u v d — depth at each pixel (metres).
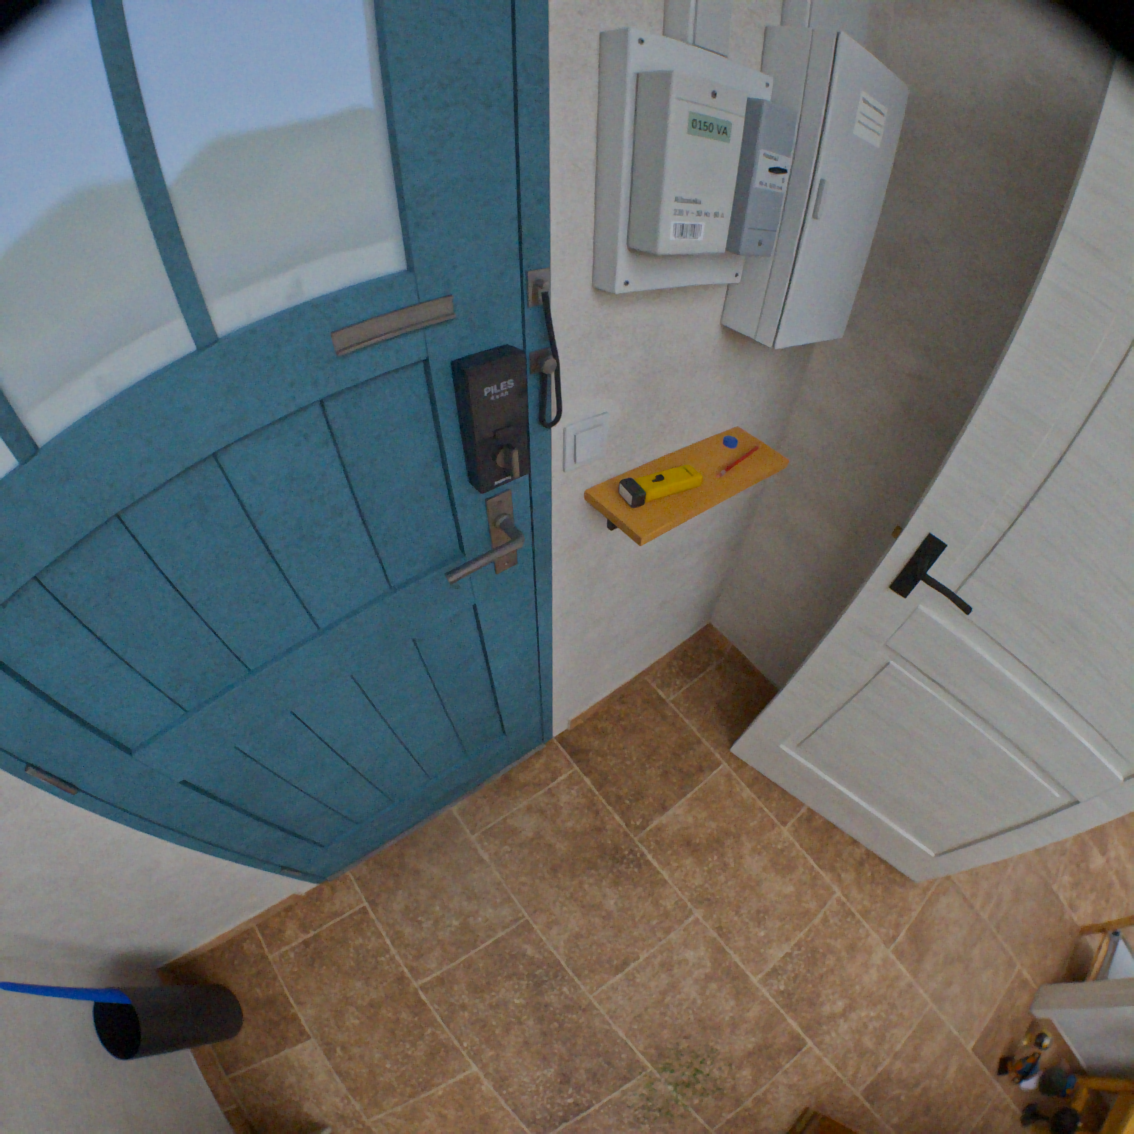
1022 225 0.323
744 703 1.644
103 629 0.397
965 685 0.729
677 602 1.400
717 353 0.691
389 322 0.383
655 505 0.744
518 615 0.922
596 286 0.468
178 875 0.779
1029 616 0.554
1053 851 1.189
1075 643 0.498
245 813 0.811
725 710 1.631
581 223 0.398
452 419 0.520
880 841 1.243
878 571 0.747
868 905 1.217
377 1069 0.983
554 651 1.125
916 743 0.923
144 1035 0.622
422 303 0.383
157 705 0.518
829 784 1.260
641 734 1.589
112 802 0.537
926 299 0.564
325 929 1.218
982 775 0.809
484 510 0.665
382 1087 0.951
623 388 0.640
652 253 0.389
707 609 1.638
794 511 1.163
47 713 0.378
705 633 1.800
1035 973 0.936
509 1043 1.054
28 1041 0.396
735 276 0.517
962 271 0.470
